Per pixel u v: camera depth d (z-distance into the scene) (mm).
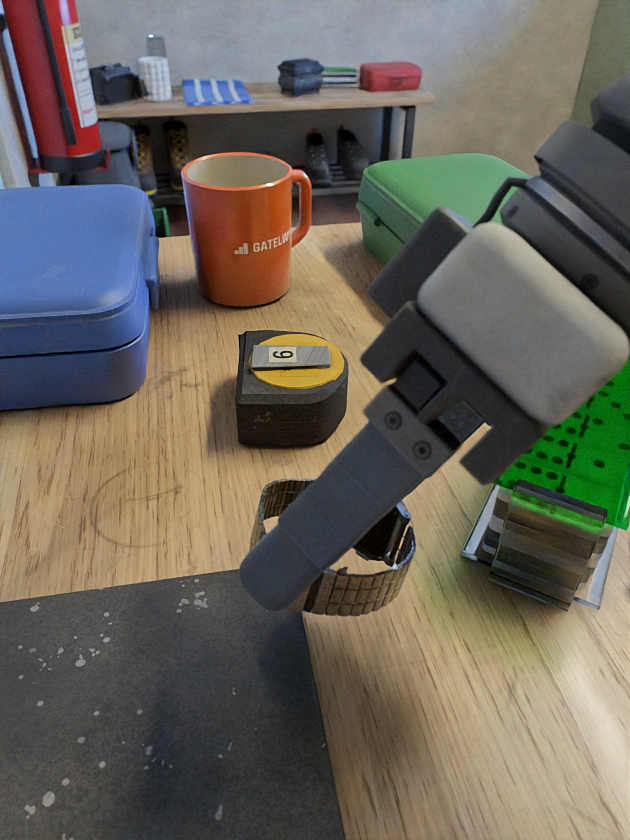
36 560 322
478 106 2727
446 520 346
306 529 193
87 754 247
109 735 253
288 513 195
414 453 174
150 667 275
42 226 452
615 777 247
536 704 269
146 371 448
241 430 379
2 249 423
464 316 157
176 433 398
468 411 252
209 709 262
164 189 2422
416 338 164
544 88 2742
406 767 248
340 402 391
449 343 161
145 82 2189
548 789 243
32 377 394
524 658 285
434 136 2763
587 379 149
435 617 300
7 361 382
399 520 258
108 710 261
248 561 208
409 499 358
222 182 525
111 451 385
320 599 221
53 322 374
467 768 248
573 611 304
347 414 415
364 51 2501
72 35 1473
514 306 152
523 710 266
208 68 2420
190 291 538
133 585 308
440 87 2646
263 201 466
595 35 2615
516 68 2666
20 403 407
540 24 2582
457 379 161
